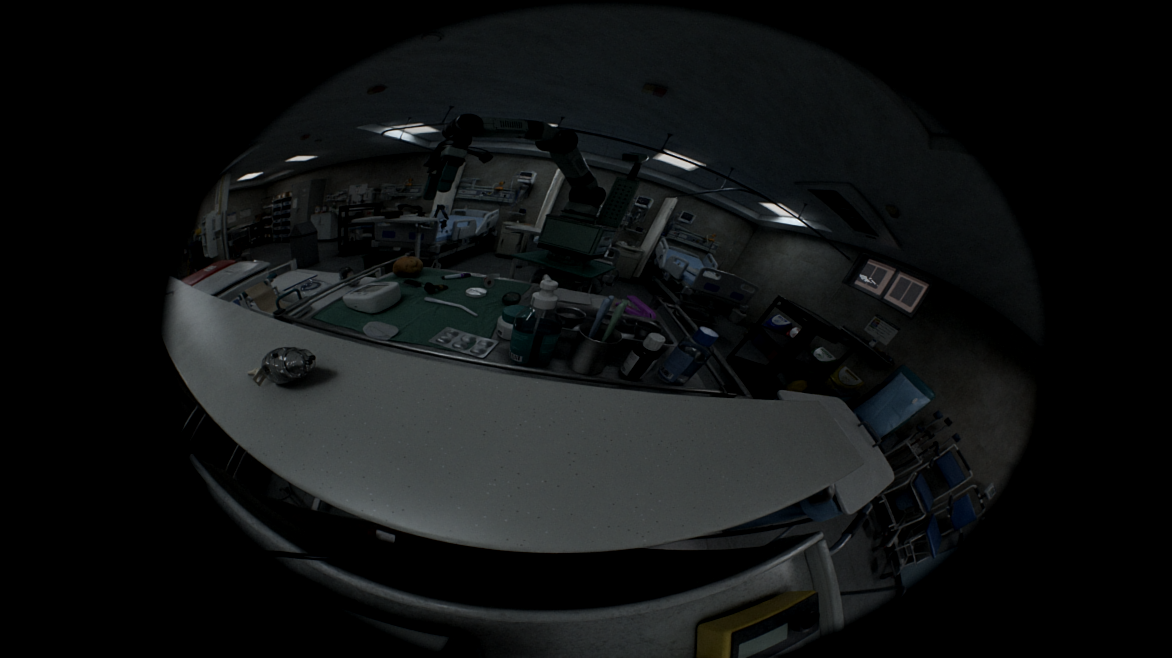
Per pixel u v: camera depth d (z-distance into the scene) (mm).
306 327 228
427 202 3075
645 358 372
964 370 587
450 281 547
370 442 99
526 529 90
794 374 2414
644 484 141
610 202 910
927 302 1072
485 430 148
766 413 258
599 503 120
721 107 600
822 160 718
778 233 3402
